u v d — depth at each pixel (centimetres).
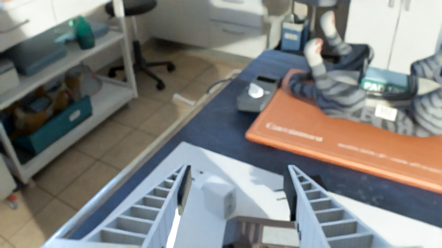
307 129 69.7
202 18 248.1
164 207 12.4
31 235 141.1
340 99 60.2
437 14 170.7
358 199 56.7
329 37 73.4
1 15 124.9
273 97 79.2
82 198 158.8
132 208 12.5
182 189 15.0
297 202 14.4
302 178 16.0
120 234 10.4
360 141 66.2
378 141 66.0
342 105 60.7
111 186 66.7
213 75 247.8
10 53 165.9
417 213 53.5
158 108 216.8
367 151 63.8
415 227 51.0
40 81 151.4
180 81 242.4
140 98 226.5
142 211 12.4
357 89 58.7
